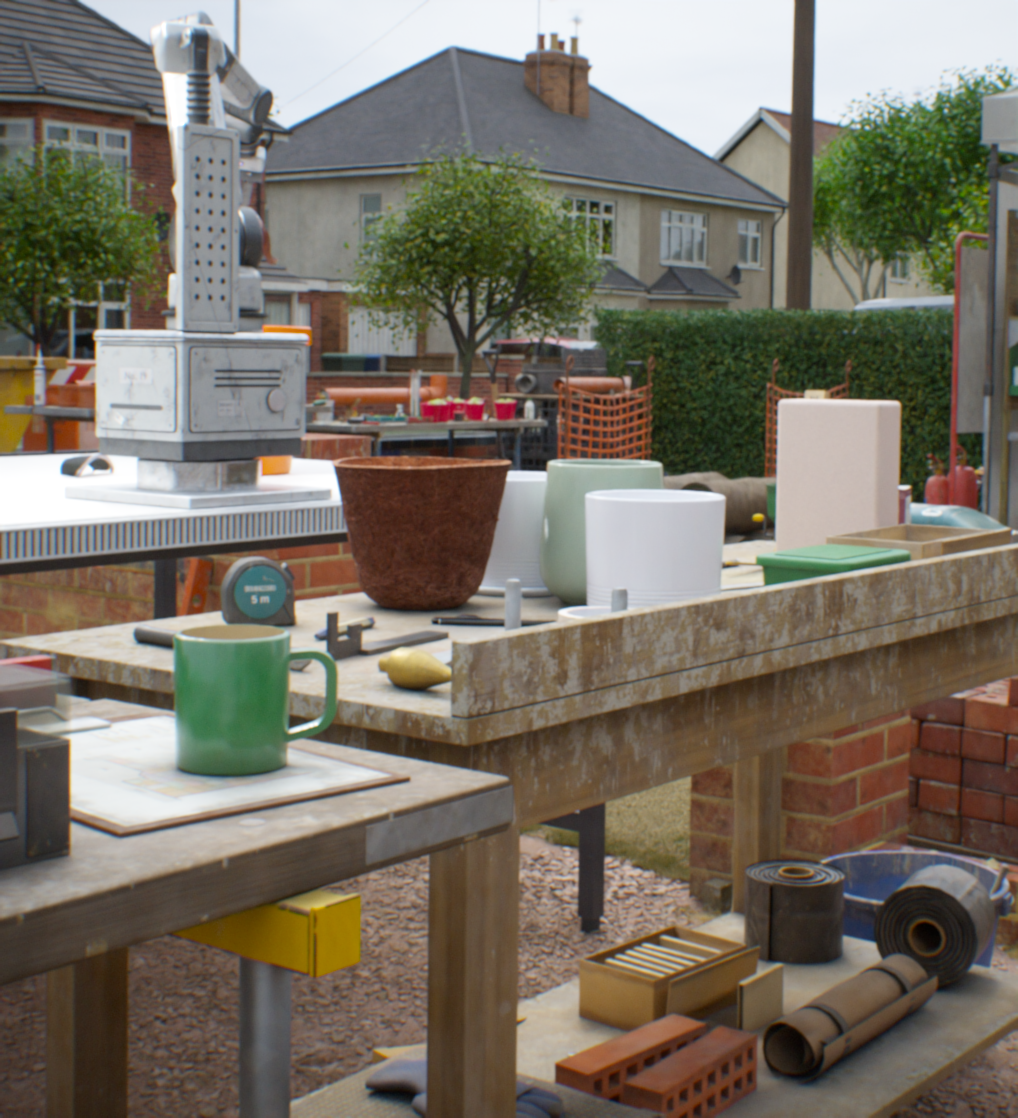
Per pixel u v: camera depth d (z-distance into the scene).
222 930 1.167
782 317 13.490
